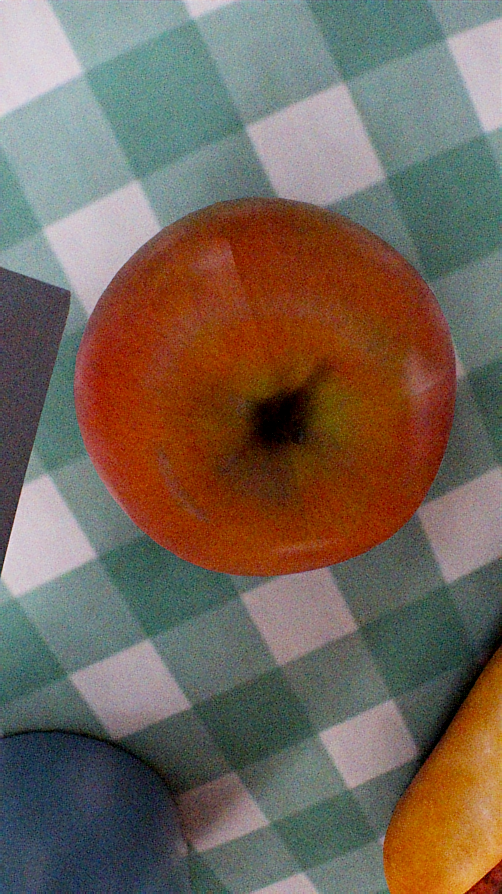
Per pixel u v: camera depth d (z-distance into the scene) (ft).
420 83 0.561
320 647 0.693
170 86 0.542
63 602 0.652
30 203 0.555
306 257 0.400
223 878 0.768
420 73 0.558
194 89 0.545
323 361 0.406
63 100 0.536
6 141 0.540
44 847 0.541
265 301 0.388
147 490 0.423
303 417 0.427
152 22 0.527
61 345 0.589
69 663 0.670
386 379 0.405
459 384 0.635
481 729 0.629
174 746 0.708
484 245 0.603
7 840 0.544
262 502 0.419
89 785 0.624
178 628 0.671
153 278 0.406
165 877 0.582
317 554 0.444
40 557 0.638
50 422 0.606
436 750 0.681
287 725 0.715
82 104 0.539
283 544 0.431
